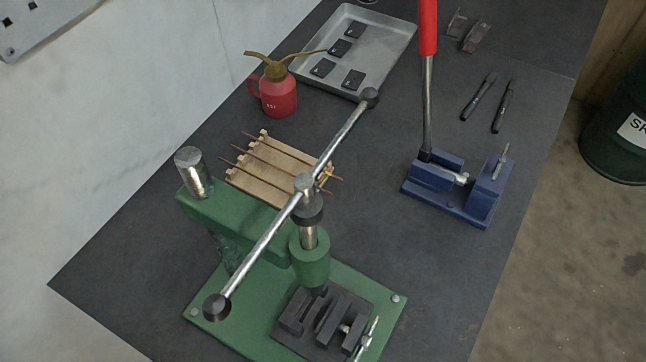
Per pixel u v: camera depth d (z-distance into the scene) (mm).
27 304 791
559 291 1701
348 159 949
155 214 881
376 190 904
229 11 938
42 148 685
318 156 955
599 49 2016
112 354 1101
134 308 776
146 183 923
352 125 448
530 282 1723
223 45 972
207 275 808
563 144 2098
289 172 899
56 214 763
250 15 1009
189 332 751
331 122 1008
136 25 742
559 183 1976
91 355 1025
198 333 750
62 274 813
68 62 662
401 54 1119
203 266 818
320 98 1051
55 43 632
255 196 892
